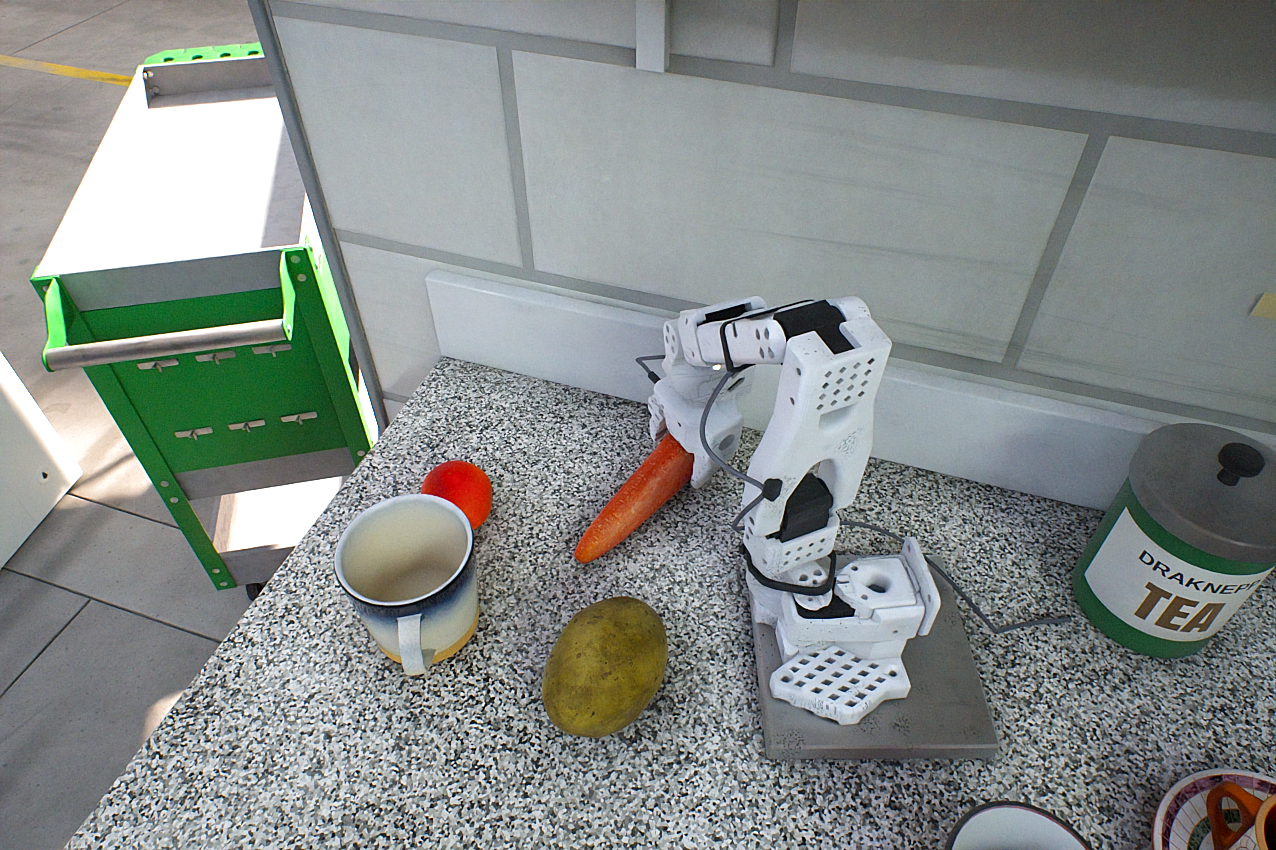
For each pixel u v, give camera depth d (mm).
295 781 526
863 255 622
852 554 651
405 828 507
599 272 712
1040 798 521
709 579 634
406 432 742
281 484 1463
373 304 829
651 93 591
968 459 690
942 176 564
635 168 634
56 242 1169
